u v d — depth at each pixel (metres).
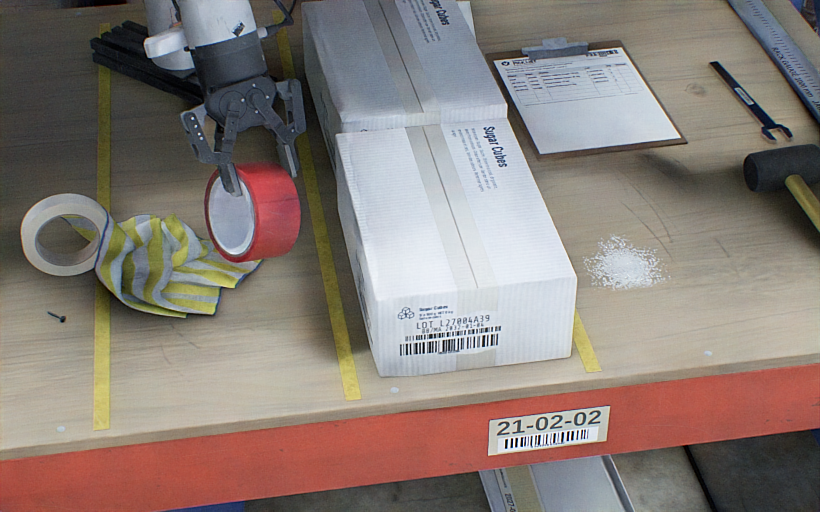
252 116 1.529
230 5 1.474
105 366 1.698
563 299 1.653
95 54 2.270
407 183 1.788
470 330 1.654
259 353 1.718
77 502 1.658
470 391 1.665
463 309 1.633
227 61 1.482
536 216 1.731
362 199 1.760
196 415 1.632
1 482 1.619
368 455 1.694
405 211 1.739
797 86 2.206
